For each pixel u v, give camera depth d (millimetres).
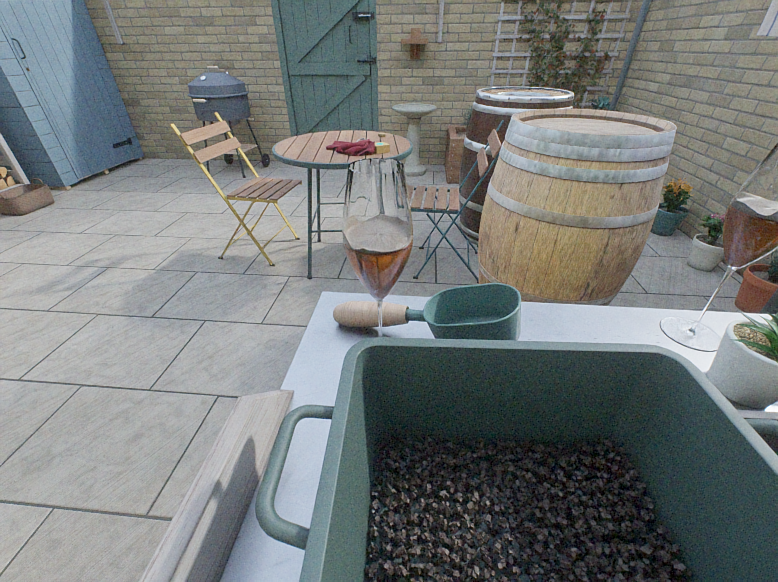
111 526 1065
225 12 3560
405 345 290
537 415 323
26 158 3362
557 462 322
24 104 3102
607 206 1250
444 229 2752
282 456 214
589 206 1258
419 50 3573
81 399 1447
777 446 334
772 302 1409
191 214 3021
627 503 284
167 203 3235
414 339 295
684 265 2292
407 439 339
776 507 201
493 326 397
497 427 333
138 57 3865
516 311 398
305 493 318
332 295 569
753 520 212
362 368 292
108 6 3599
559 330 497
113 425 1347
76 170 3595
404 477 311
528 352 288
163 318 1876
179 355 1650
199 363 1607
